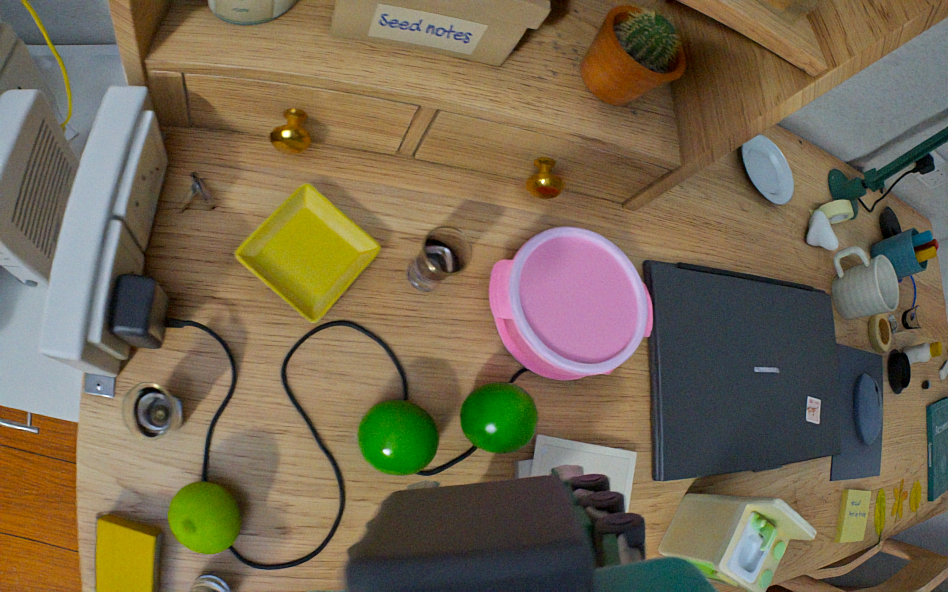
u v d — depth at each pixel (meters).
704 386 0.538
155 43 0.340
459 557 0.064
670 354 0.530
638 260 0.566
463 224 0.507
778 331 0.594
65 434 0.939
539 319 0.458
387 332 0.463
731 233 0.625
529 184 0.485
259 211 0.447
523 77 0.440
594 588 0.064
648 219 0.582
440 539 0.070
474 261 0.503
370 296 0.465
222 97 0.397
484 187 0.523
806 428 0.583
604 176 0.516
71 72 0.536
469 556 0.064
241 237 0.438
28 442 0.897
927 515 0.716
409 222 0.490
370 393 0.448
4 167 0.323
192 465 0.388
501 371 0.490
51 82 0.524
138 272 0.383
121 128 0.318
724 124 0.425
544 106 0.440
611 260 0.498
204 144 0.441
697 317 0.552
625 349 0.468
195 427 0.395
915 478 0.709
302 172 0.466
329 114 0.429
